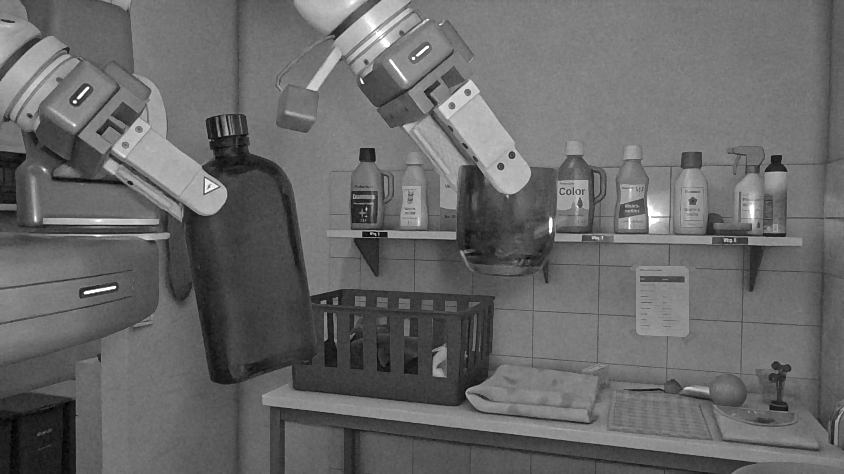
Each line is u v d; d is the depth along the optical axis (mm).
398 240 2204
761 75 1840
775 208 1663
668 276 1928
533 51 2046
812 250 1806
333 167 2282
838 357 1632
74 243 472
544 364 2055
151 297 598
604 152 1985
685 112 1907
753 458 1393
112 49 631
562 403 1578
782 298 1833
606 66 1976
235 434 2421
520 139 2067
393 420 1678
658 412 1638
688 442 1435
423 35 442
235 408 2418
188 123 2140
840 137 1673
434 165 547
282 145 2345
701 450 1426
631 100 1955
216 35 2270
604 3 1973
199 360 2216
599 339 1998
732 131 1868
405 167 2195
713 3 1875
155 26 1988
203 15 2201
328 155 2287
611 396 1805
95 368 2102
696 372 1911
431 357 1702
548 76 2033
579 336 2018
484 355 1939
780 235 1663
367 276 2245
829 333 1715
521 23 2056
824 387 1751
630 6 1949
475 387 1645
